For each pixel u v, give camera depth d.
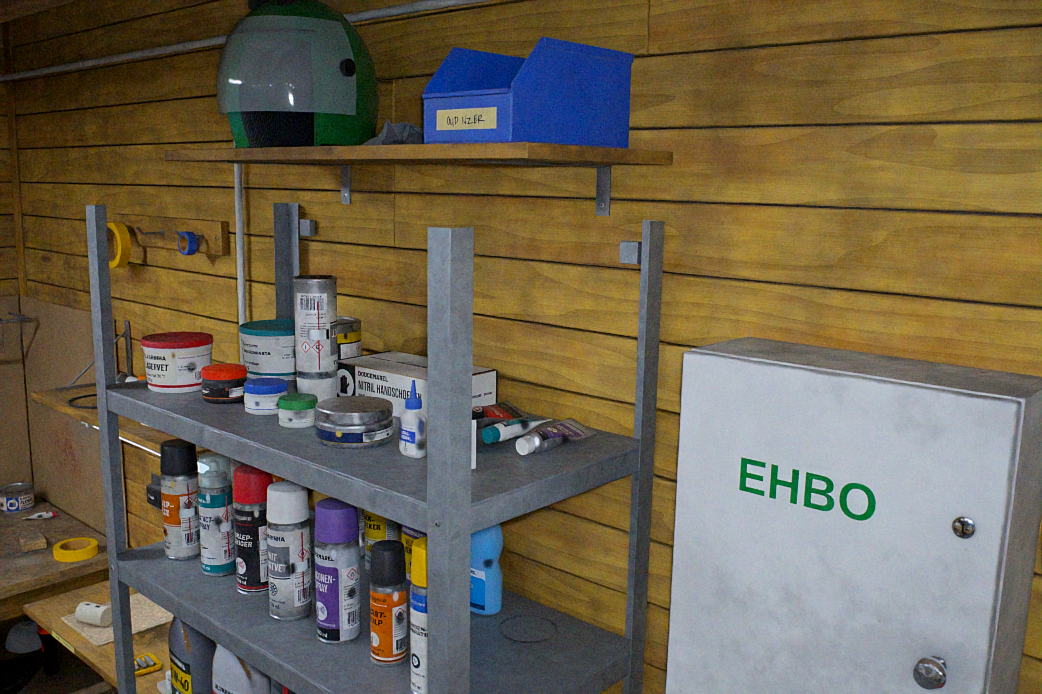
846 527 0.973
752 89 1.148
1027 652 1.008
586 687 1.250
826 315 1.120
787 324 1.155
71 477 2.681
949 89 0.995
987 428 0.868
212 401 1.455
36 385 2.776
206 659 1.616
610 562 1.387
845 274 1.098
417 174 1.566
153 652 2.046
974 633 0.897
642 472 1.277
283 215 1.790
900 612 0.945
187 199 2.077
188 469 1.587
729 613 1.082
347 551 1.306
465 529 1.028
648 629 1.354
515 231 1.436
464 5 1.451
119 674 1.647
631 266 1.301
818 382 0.976
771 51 1.125
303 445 1.242
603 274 1.334
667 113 1.232
